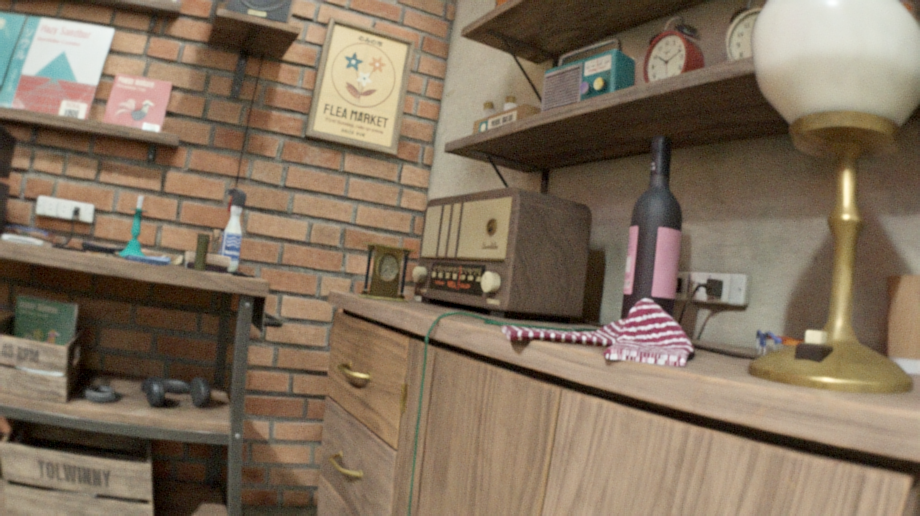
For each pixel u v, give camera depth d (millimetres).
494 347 635
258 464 1619
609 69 952
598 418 493
